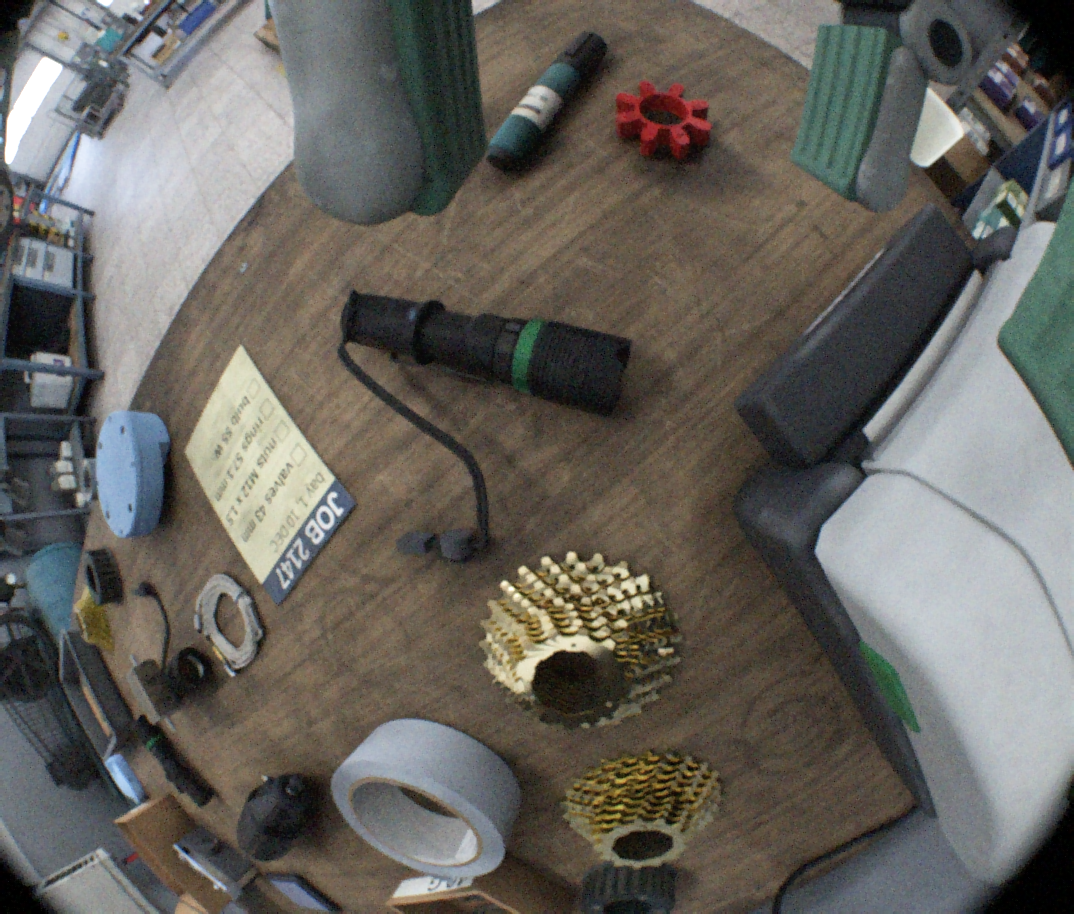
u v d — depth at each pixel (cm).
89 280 195.1
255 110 145.7
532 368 16.0
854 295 10.4
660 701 17.7
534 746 19.2
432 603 20.5
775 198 16.5
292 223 23.4
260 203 24.4
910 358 10.1
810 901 12.1
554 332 15.9
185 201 155.8
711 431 17.5
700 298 17.6
